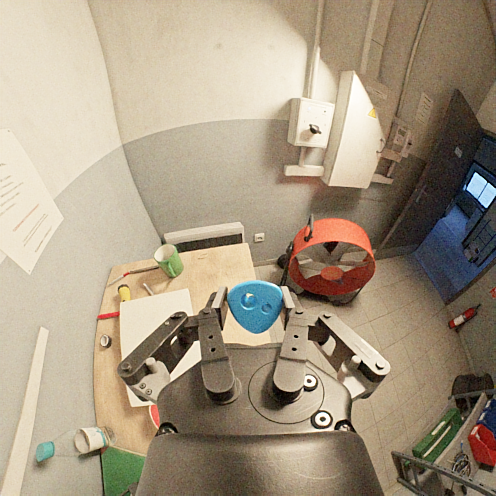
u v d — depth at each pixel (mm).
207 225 1184
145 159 685
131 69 245
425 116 587
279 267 1729
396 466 464
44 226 192
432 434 488
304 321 100
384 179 1082
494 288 696
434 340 1205
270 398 54
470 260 2057
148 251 947
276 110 660
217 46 298
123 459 143
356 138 724
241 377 63
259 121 699
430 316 1390
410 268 1828
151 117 515
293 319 102
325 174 978
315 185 1105
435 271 1831
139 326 391
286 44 327
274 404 51
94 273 445
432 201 1170
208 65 381
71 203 303
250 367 68
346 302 1455
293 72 477
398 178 1130
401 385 985
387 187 1205
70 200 295
